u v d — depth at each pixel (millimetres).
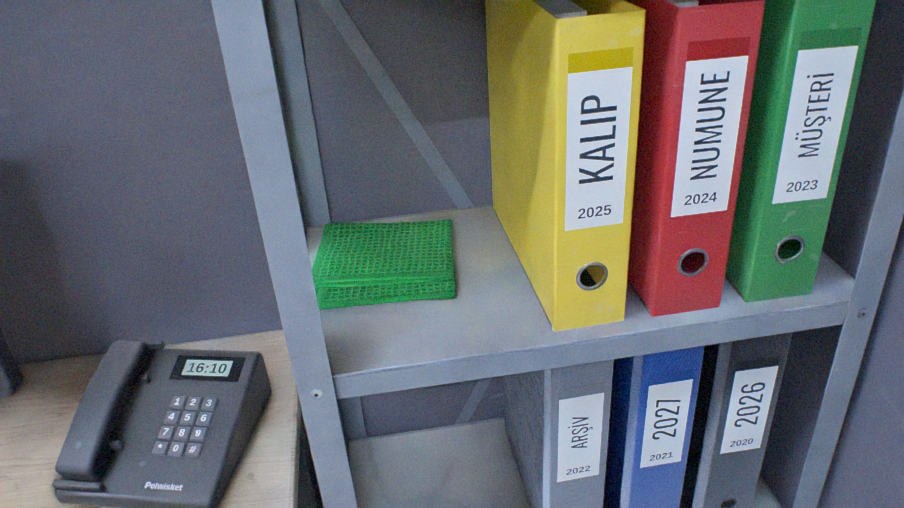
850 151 814
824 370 920
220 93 887
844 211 839
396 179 979
